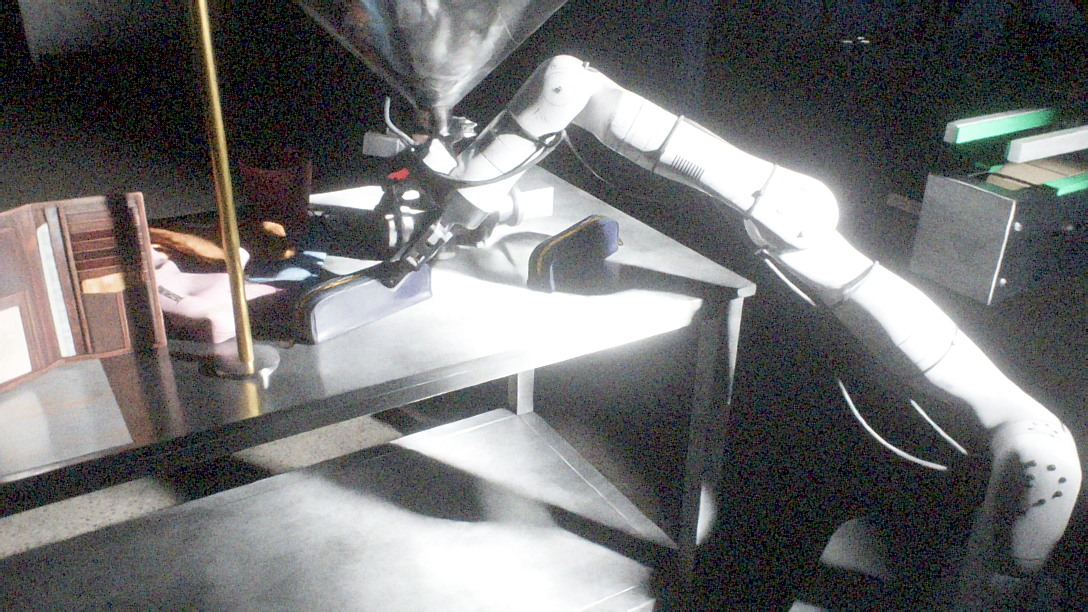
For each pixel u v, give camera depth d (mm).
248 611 1483
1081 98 1449
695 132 1143
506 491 1754
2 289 1014
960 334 1177
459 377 1147
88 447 960
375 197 1614
